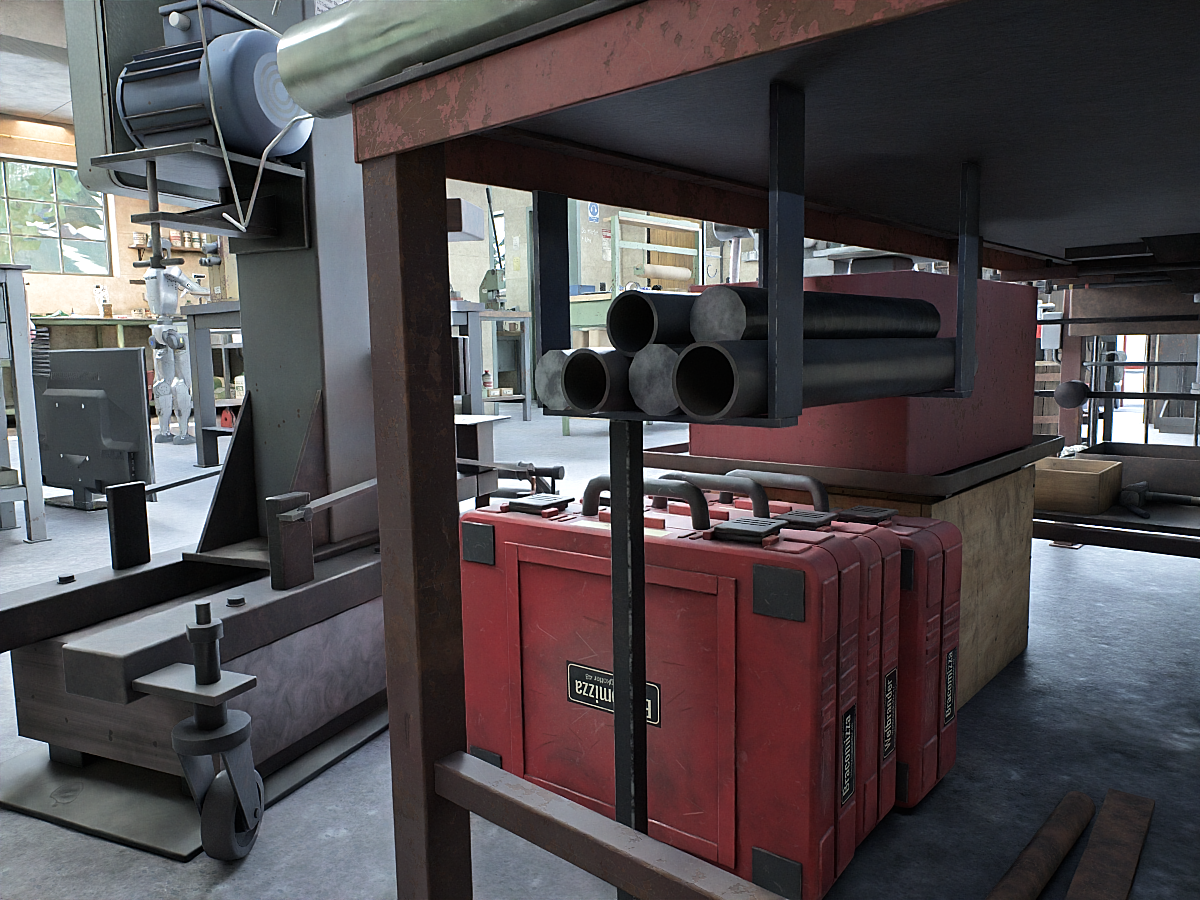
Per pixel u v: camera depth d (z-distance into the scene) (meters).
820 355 0.776
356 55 0.705
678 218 6.061
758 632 0.860
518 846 1.018
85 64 1.281
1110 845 0.978
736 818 0.898
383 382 0.721
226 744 0.924
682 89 0.688
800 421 1.277
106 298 7.812
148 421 3.124
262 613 1.125
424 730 0.736
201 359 4.394
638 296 0.793
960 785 1.139
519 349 9.602
